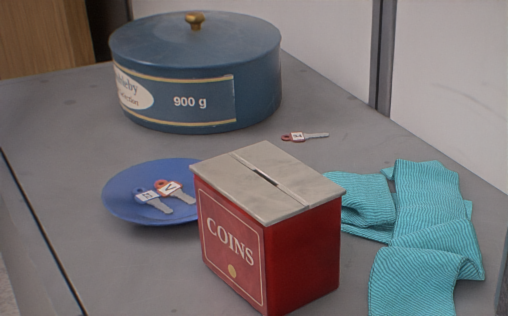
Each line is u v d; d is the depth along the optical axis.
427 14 0.737
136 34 0.801
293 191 0.516
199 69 0.742
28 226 0.634
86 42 1.554
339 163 0.743
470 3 0.679
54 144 0.758
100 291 0.559
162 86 0.755
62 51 1.621
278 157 0.558
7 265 0.962
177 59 0.749
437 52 0.741
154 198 0.656
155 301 0.551
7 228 0.731
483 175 0.736
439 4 0.717
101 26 1.866
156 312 0.541
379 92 0.847
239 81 0.770
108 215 0.649
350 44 0.877
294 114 0.839
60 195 0.674
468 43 0.697
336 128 0.811
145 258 0.597
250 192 0.513
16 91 0.868
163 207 0.646
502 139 0.696
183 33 0.799
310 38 0.957
